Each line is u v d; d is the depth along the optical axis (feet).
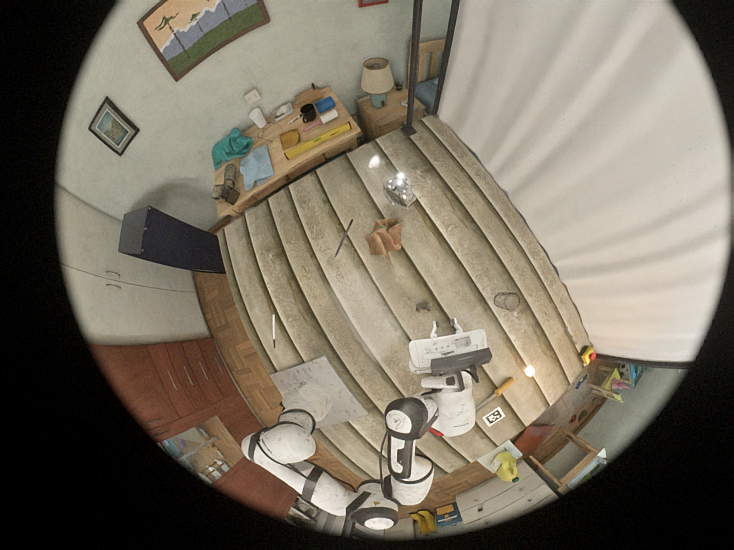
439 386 0.971
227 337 3.948
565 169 1.589
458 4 1.483
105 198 1.291
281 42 2.624
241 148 3.249
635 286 0.969
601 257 1.440
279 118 3.669
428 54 4.737
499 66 1.689
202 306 4.227
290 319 2.053
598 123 1.039
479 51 1.800
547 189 1.944
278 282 2.233
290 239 2.463
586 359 1.458
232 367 3.530
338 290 2.230
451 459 1.122
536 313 2.033
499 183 2.738
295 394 1.394
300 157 3.330
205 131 2.928
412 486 0.421
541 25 0.996
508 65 1.586
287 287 2.215
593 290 1.620
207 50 1.765
